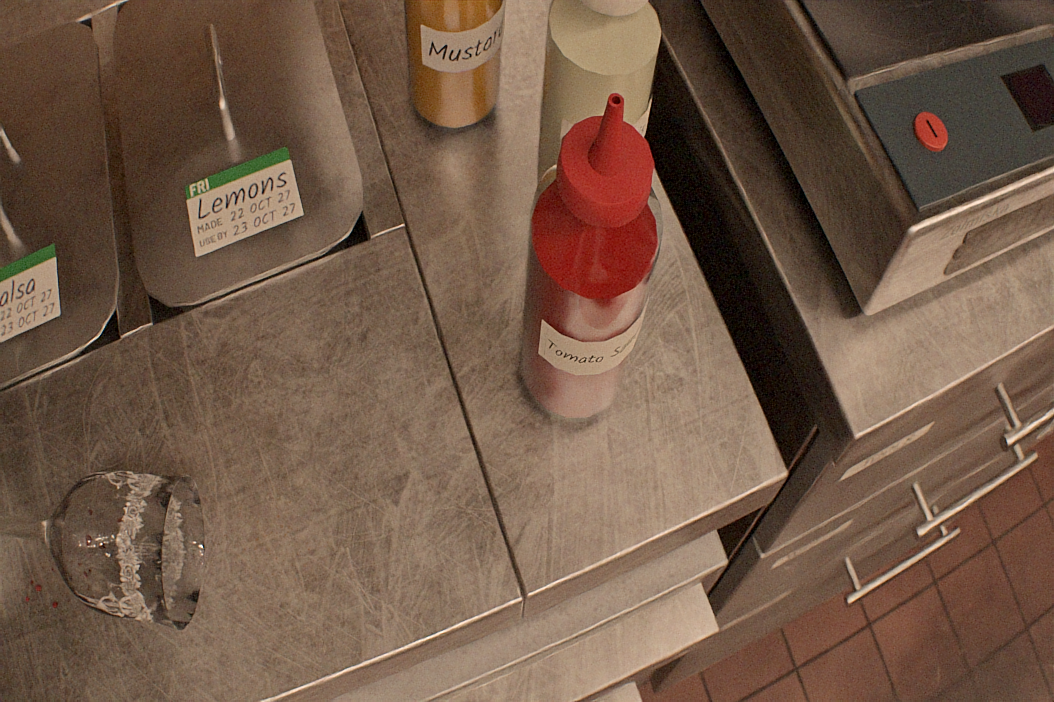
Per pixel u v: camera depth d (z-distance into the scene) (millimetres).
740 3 613
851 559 1044
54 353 540
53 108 613
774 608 1057
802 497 658
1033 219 565
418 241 591
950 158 518
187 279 564
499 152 621
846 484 685
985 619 1425
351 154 609
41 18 664
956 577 1454
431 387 551
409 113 631
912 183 508
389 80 642
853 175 540
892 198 508
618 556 517
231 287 567
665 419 551
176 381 544
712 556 668
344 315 567
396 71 646
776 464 543
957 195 509
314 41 647
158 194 587
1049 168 528
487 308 574
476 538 517
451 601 502
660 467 539
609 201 400
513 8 676
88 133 608
